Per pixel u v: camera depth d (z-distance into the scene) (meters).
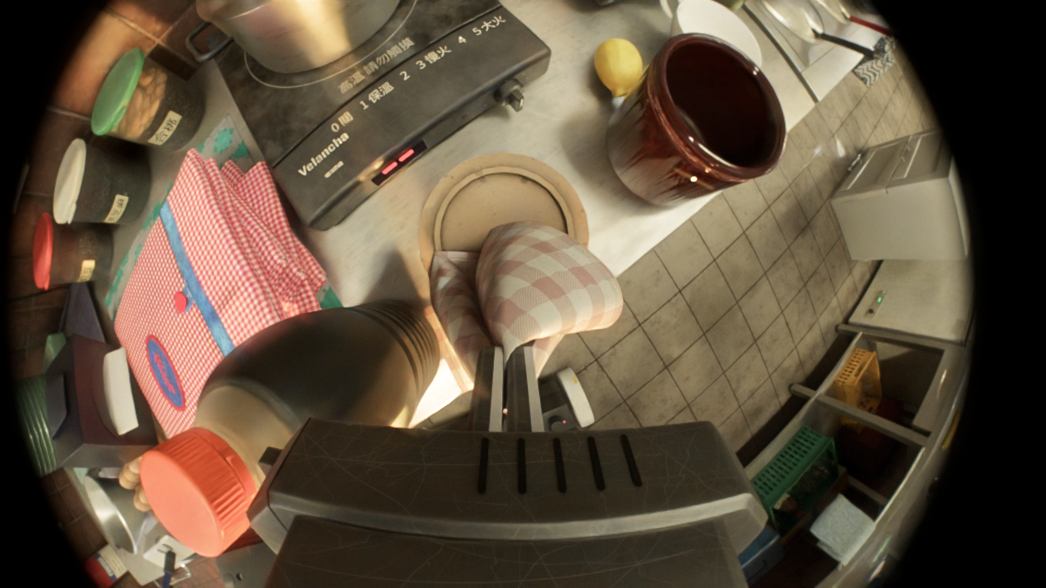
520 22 0.277
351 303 0.356
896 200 0.713
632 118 0.257
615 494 0.053
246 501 0.085
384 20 0.265
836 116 1.090
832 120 1.094
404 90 0.284
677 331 1.192
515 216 0.312
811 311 1.175
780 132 0.200
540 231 0.225
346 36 0.249
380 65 0.277
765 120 0.219
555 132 0.340
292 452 0.061
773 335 1.186
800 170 1.128
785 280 1.168
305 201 0.293
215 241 0.251
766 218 1.152
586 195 0.344
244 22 0.175
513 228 0.249
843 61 0.309
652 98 0.215
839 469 0.898
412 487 0.056
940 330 0.536
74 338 0.229
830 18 0.299
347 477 0.057
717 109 0.276
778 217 1.149
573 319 0.164
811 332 1.182
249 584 0.164
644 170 0.285
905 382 0.790
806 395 1.068
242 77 0.278
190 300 0.272
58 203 0.201
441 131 0.309
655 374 1.205
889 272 1.006
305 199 0.292
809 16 0.294
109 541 0.427
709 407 1.212
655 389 1.209
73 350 0.222
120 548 0.425
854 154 1.102
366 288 0.355
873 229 0.921
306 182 0.291
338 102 0.280
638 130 0.254
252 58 0.276
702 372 1.202
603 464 0.060
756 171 0.201
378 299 0.355
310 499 0.051
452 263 0.302
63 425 0.194
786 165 1.129
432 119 0.286
